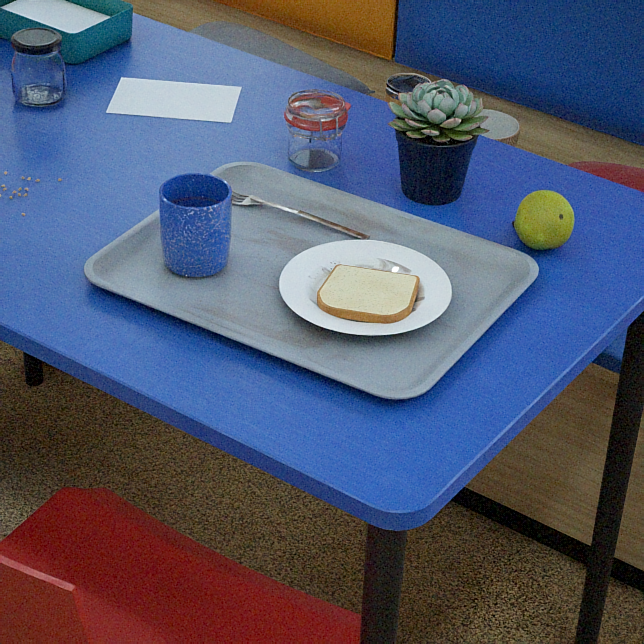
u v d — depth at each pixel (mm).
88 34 2250
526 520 2582
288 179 1994
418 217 1926
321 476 1553
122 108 2156
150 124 2126
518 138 2810
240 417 1623
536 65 2677
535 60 2674
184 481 2680
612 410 2341
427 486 1547
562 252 1905
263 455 1581
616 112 2625
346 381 1653
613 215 1981
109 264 1832
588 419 2375
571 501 2466
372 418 1630
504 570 2536
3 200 1951
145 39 2338
